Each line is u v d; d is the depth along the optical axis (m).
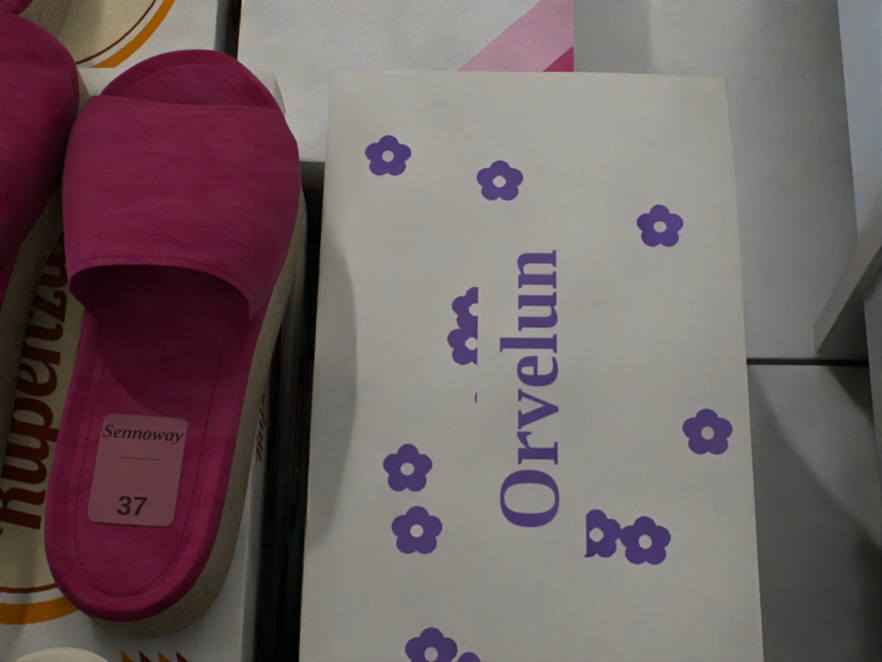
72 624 0.603
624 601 0.599
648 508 0.613
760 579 0.823
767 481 0.843
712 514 0.612
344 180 0.669
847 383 0.863
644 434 0.624
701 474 0.618
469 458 0.622
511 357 0.637
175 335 0.603
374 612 0.599
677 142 0.673
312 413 0.630
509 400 0.631
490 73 0.688
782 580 0.823
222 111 0.616
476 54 0.816
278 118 0.625
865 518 0.835
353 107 0.682
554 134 0.676
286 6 0.829
